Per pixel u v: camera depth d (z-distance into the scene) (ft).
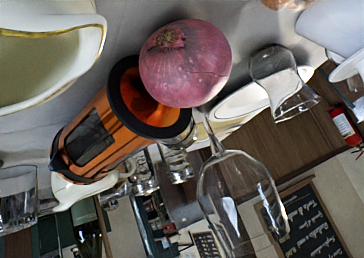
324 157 8.008
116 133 0.714
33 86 0.430
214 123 1.919
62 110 0.955
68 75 0.334
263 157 7.273
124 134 0.707
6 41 0.454
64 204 1.070
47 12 0.252
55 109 0.930
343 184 7.703
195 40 0.634
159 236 18.811
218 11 0.805
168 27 0.641
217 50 0.650
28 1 0.242
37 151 1.206
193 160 6.879
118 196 3.594
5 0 0.226
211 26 0.695
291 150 7.787
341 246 6.350
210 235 14.889
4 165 1.210
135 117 0.687
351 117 7.884
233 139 7.279
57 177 1.091
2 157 1.120
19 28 0.225
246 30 0.964
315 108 8.974
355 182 7.754
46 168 1.480
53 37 0.462
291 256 5.744
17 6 0.232
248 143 7.380
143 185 1.355
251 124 7.827
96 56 0.295
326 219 6.692
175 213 14.775
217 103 1.399
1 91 0.415
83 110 0.825
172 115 0.783
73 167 0.875
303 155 7.836
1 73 0.433
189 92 0.629
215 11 0.799
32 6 0.243
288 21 1.028
